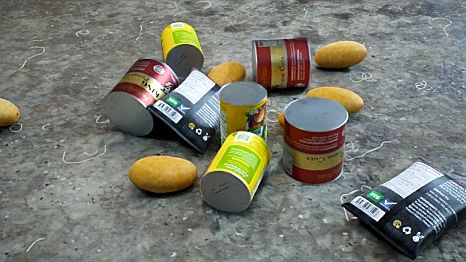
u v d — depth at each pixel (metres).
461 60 1.232
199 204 0.887
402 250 0.776
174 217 0.865
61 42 1.350
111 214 0.875
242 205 0.852
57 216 0.875
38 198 0.909
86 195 0.911
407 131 1.029
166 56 1.168
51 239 0.837
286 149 0.915
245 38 1.347
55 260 0.804
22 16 1.472
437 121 1.052
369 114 1.076
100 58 1.283
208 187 0.855
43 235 0.844
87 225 0.857
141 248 0.817
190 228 0.846
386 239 0.791
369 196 0.834
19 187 0.932
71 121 1.082
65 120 1.085
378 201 0.824
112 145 1.017
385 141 1.007
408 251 0.774
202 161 0.973
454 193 0.837
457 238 0.820
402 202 0.819
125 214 0.874
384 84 1.162
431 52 1.265
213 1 1.528
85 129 1.060
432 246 0.808
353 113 1.045
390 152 0.981
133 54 1.295
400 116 1.068
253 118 0.937
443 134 1.020
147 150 1.003
